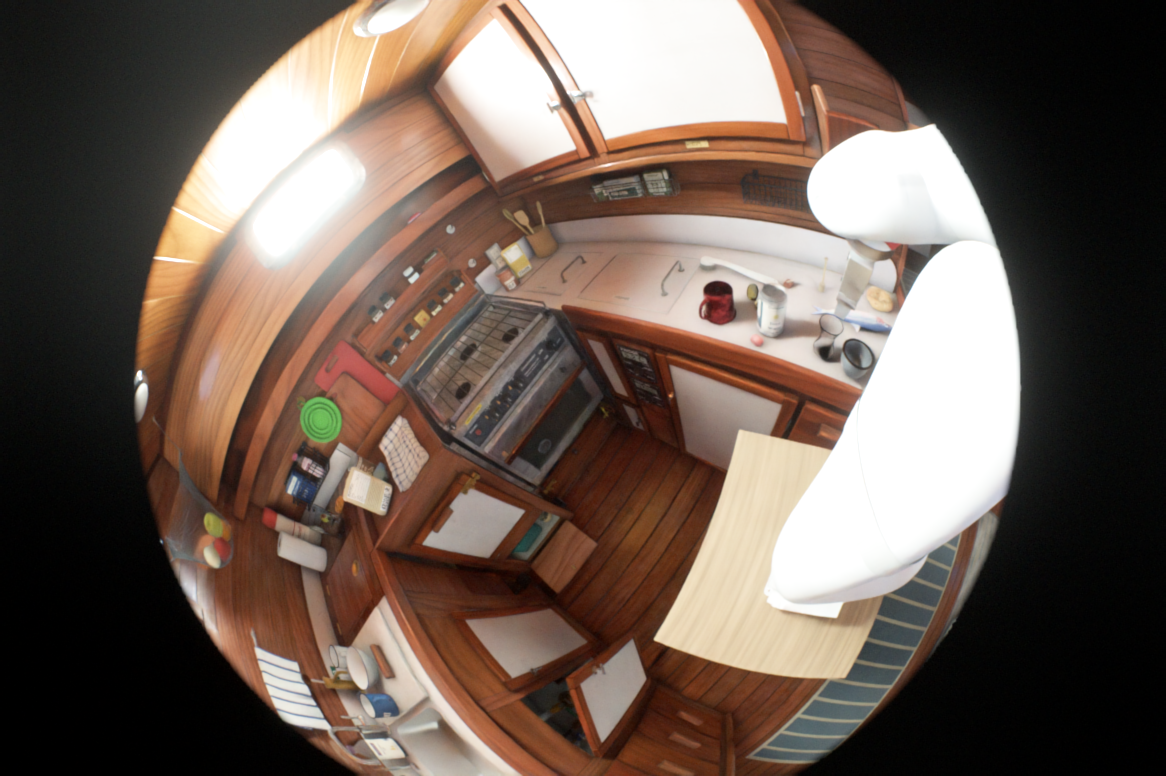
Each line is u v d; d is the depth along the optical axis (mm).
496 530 996
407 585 603
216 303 268
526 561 1271
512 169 757
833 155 81
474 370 966
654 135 429
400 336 1014
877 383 56
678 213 790
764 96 205
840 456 77
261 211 296
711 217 715
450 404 914
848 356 402
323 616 469
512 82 417
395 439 911
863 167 56
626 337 824
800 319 520
